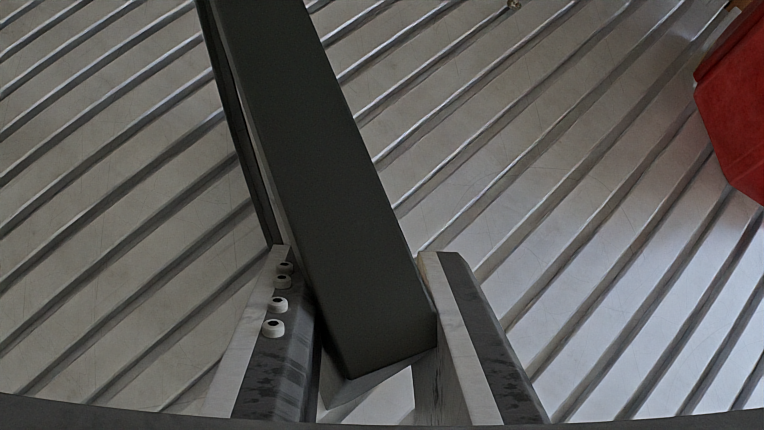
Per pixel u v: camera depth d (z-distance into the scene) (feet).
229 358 0.188
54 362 0.993
